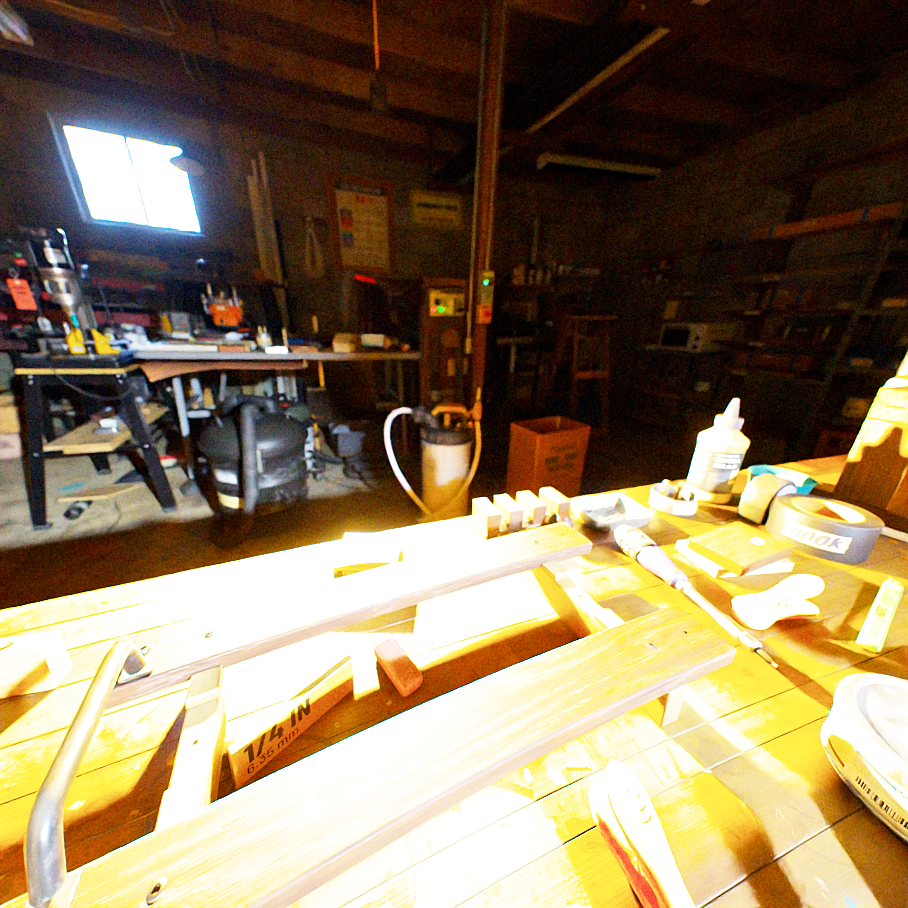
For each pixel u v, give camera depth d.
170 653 0.305
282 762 0.283
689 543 0.511
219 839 0.207
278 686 0.333
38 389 2.040
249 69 2.684
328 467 2.953
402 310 4.360
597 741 0.300
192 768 0.249
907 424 0.585
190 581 0.453
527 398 4.571
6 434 2.965
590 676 0.290
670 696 0.301
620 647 0.315
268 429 1.897
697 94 3.172
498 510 0.527
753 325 3.475
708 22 1.721
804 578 0.420
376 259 4.104
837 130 2.989
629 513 0.615
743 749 0.304
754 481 0.610
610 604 0.430
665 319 4.258
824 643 0.401
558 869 0.238
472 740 0.247
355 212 3.903
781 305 3.225
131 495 2.491
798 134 3.183
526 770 0.281
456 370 2.622
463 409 1.872
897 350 2.556
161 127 3.283
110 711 0.319
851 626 0.424
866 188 2.871
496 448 3.370
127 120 3.213
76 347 2.072
